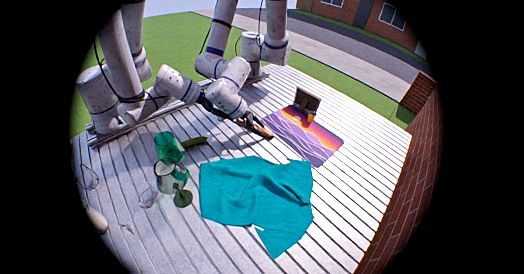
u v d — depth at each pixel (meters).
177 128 0.861
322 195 0.678
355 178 0.751
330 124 1.014
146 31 5.169
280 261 0.498
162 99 0.664
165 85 0.587
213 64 0.697
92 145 0.700
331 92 1.302
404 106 3.086
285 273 0.483
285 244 0.534
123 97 0.541
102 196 0.562
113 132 0.737
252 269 0.475
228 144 0.820
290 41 5.326
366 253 0.695
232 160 0.731
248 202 0.621
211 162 0.714
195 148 0.783
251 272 0.469
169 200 0.599
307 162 0.787
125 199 0.584
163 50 3.961
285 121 0.986
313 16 10.988
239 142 0.837
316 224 0.597
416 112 2.939
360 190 0.707
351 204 0.657
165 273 0.433
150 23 6.024
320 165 0.784
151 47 4.080
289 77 1.405
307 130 0.950
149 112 0.636
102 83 0.614
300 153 0.824
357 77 3.873
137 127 0.836
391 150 0.908
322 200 0.671
